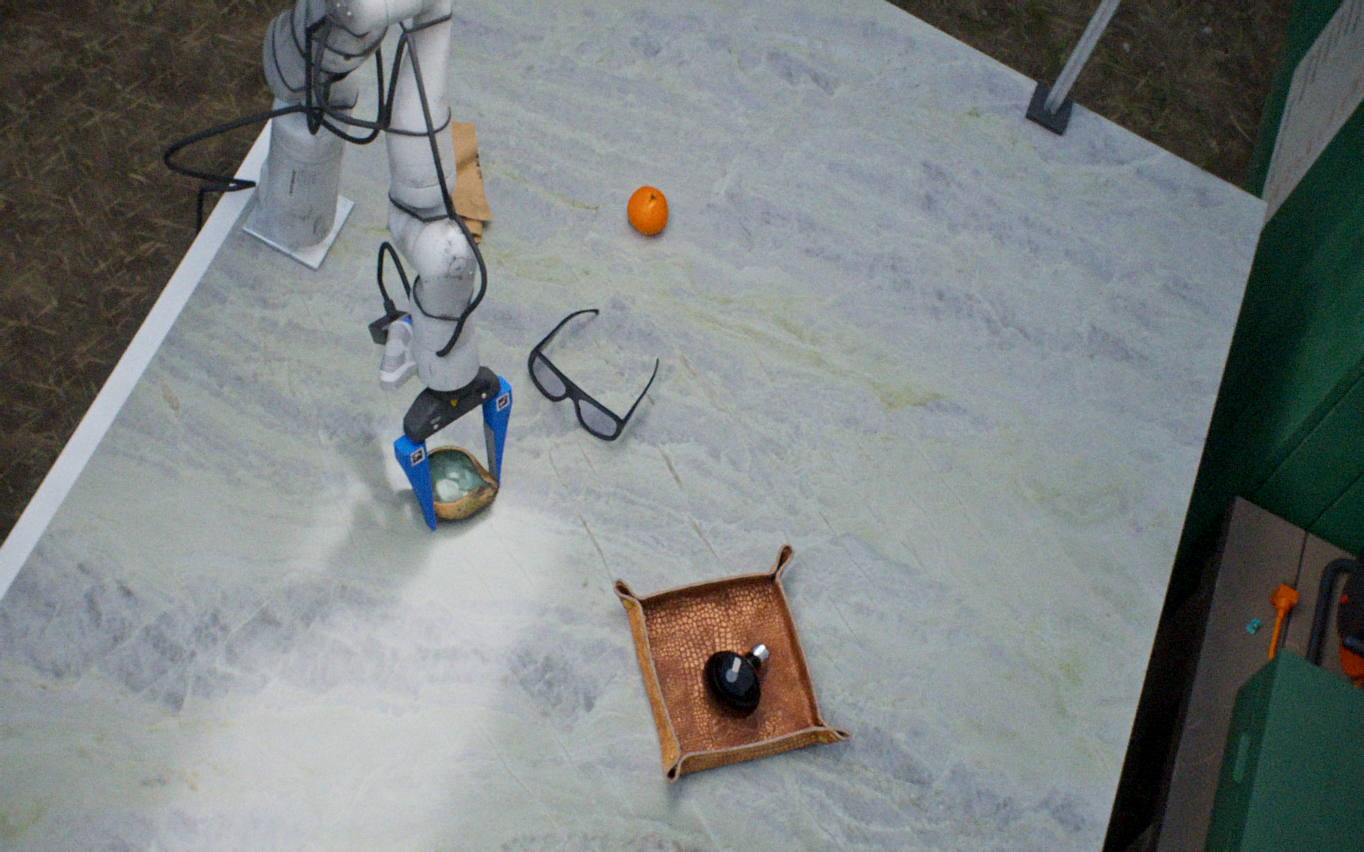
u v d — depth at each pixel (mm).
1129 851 2972
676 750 2393
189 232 3472
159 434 2458
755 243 2809
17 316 3323
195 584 2383
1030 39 4162
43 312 3338
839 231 2854
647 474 2599
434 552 2475
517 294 2674
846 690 2529
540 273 2698
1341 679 2853
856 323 2789
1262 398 3294
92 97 3546
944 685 2567
